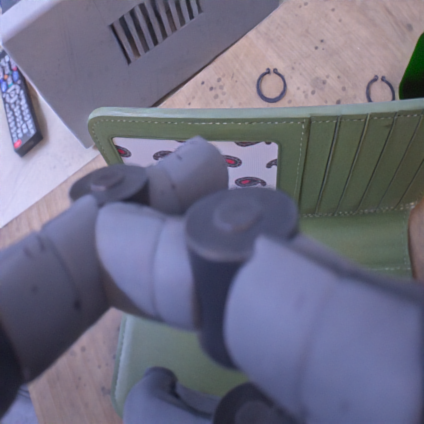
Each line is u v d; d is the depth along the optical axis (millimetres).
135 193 54
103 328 178
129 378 153
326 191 146
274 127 124
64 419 149
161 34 405
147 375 58
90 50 354
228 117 126
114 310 183
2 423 223
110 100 411
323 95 222
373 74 218
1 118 528
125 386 151
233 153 141
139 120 139
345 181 138
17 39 303
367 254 158
